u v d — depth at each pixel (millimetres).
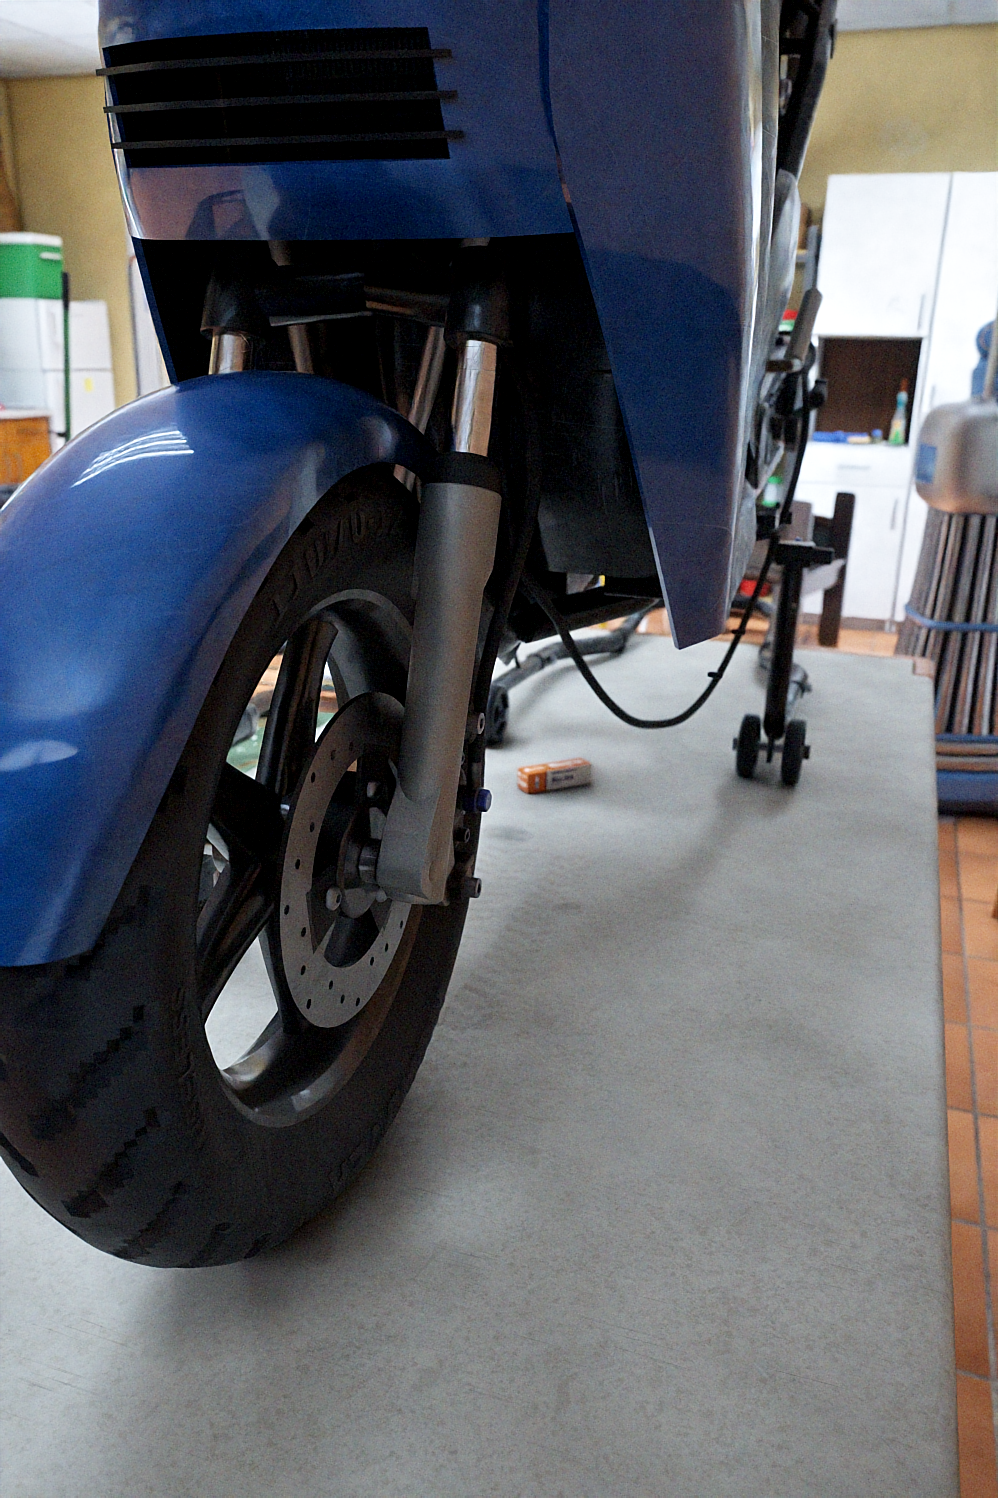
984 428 3099
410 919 801
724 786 1446
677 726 1673
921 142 5392
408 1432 579
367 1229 710
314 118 647
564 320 729
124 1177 504
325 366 803
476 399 647
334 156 652
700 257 668
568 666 1974
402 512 644
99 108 6625
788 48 1314
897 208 5086
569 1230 713
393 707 682
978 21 5148
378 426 598
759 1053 897
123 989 471
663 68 612
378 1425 582
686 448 730
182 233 634
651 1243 704
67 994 465
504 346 656
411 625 724
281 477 505
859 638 5546
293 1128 652
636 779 1463
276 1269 678
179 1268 677
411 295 666
